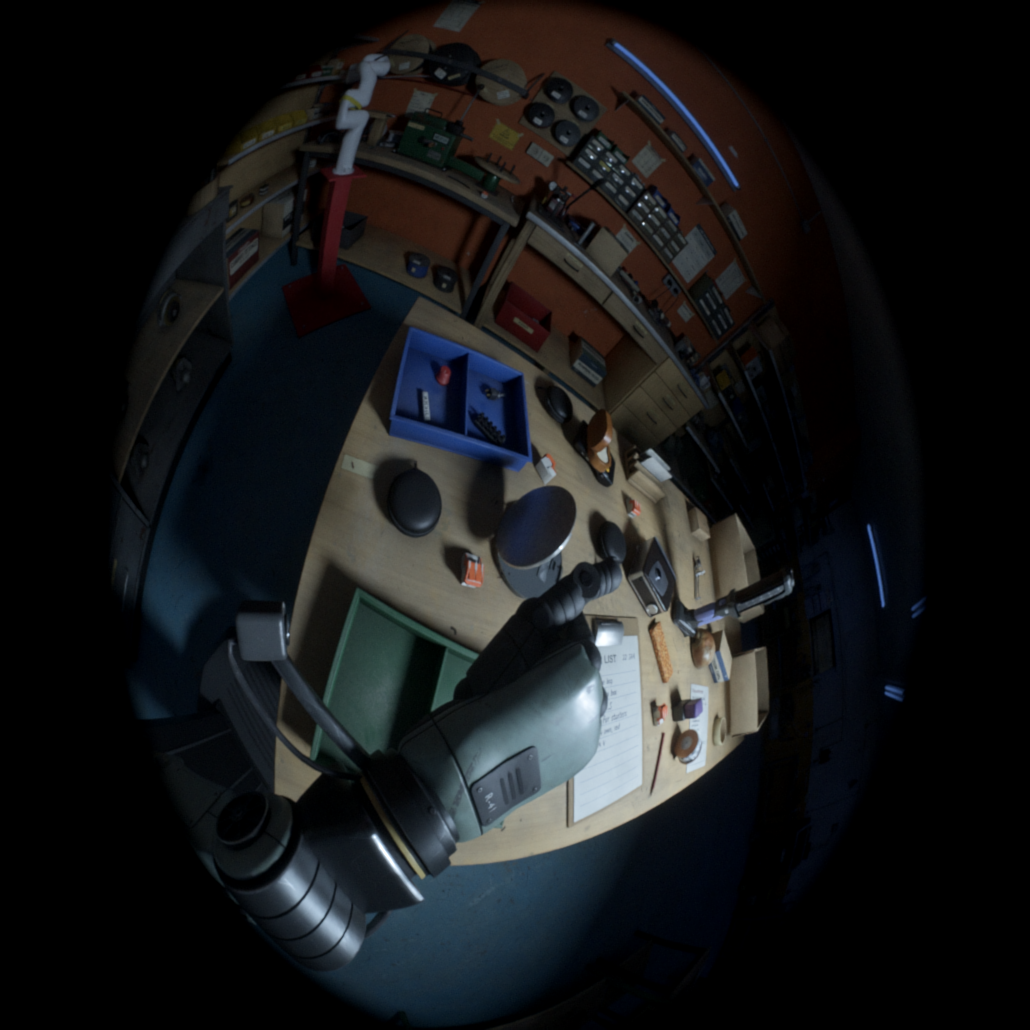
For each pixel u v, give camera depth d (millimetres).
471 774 110
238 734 410
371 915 505
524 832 312
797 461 2355
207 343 643
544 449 576
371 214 1410
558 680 140
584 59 516
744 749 2580
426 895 679
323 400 1133
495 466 492
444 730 119
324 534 307
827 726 2047
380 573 336
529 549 387
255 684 507
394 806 87
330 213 832
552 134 1007
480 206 1102
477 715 125
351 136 547
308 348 1137
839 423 1814
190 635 484
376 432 388
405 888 71
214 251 352
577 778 381
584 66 564
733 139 568
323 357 1182
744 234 1024
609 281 1328
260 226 834
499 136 1053
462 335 554
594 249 1282
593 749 153
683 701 572
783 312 1390
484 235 1644
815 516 3325
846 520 2714
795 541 3960
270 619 80
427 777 106
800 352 1558
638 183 1083
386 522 360
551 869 985
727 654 711
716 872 1590
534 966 644
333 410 1153
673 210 1225
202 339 616
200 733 232
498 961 609
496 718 125
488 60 574
